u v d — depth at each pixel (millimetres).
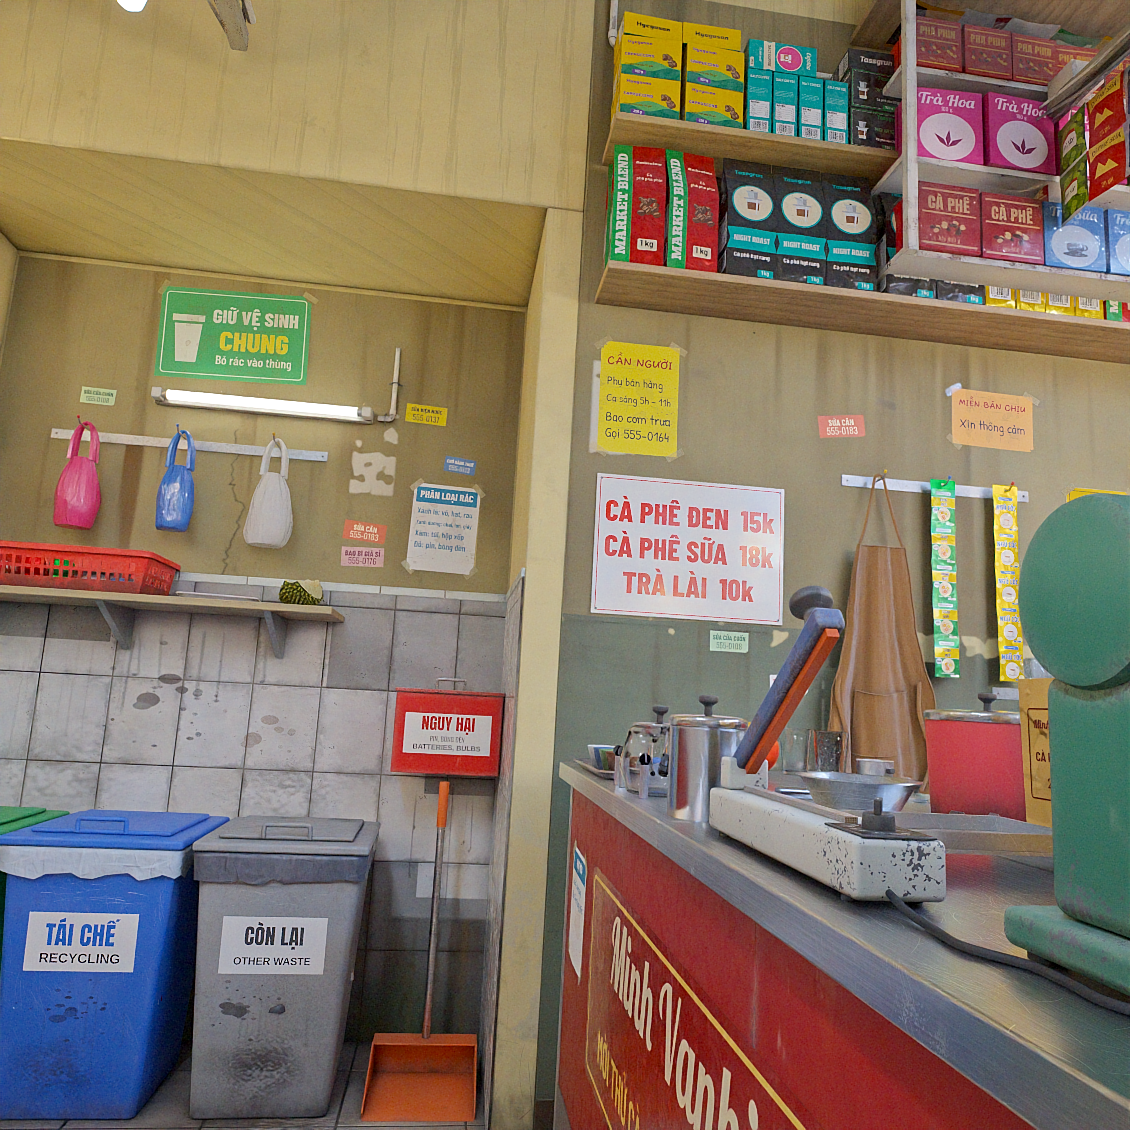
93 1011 1968
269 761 2547
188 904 2173
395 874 2547
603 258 2253
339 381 2753
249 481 2667
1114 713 460
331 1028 2034
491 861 2498
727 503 2228
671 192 2132
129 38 2203
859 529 2273
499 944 1995
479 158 2285
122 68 2189
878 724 2149
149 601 2289
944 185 2119
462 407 2796
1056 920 487
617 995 1332
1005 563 2278
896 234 2203
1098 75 1979
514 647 2214
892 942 535
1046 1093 365
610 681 2120
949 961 499
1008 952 526
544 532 2156
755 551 2219
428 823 2581
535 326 2413
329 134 2238
